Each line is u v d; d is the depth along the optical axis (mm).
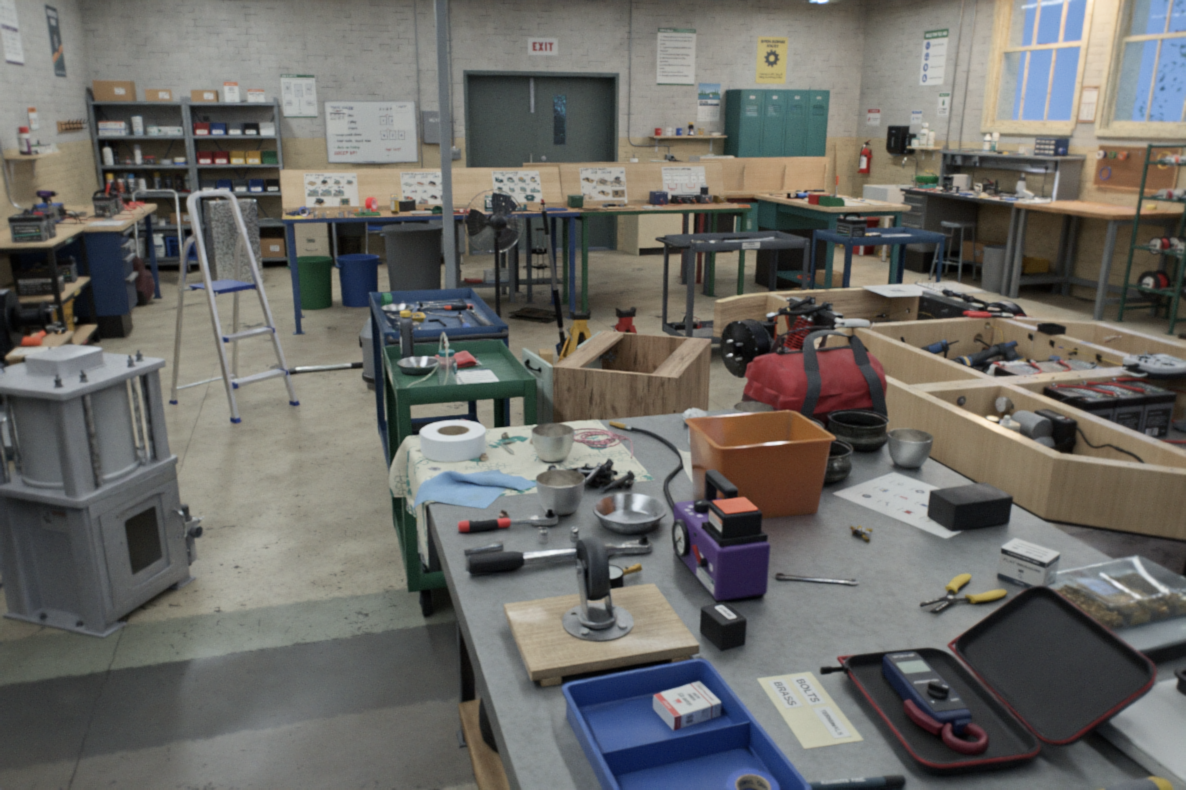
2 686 2838
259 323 7756
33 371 3039
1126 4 8351
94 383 2963
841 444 2169
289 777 2455
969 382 3333
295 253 7826
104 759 2520
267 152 10406
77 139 9070
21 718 2688
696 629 1504
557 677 1354
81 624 3158
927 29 10957
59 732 2629
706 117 11885
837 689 1349
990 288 9281
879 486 2087
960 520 1855
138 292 8347
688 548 1671
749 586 1582
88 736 2612
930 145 10890
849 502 2002
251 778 2450
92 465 3072
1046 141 9047
